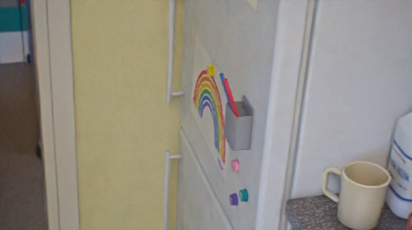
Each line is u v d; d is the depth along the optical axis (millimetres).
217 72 1447
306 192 1280
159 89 1793
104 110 1778
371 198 1158
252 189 1293
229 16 1338
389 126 1259
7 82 3647
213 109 1500
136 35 1704
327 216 1228
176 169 1928
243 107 1293
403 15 1153
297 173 1253
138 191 1928
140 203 1949
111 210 1933
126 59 1727
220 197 1508
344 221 1199
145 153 1875
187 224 1838
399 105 1243
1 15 4482
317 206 1253
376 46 1168
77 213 1887
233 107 1250
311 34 1134
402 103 1242
